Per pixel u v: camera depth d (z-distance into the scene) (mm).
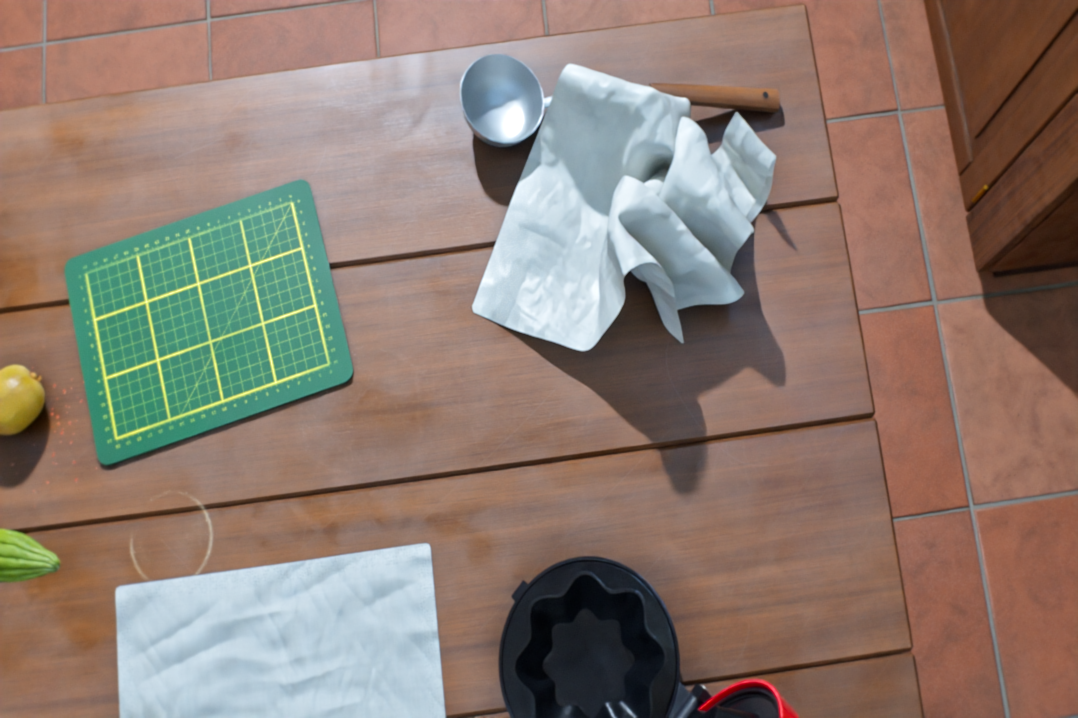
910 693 905
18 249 993
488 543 934
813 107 1017
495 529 937
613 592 863
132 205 1001
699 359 967
